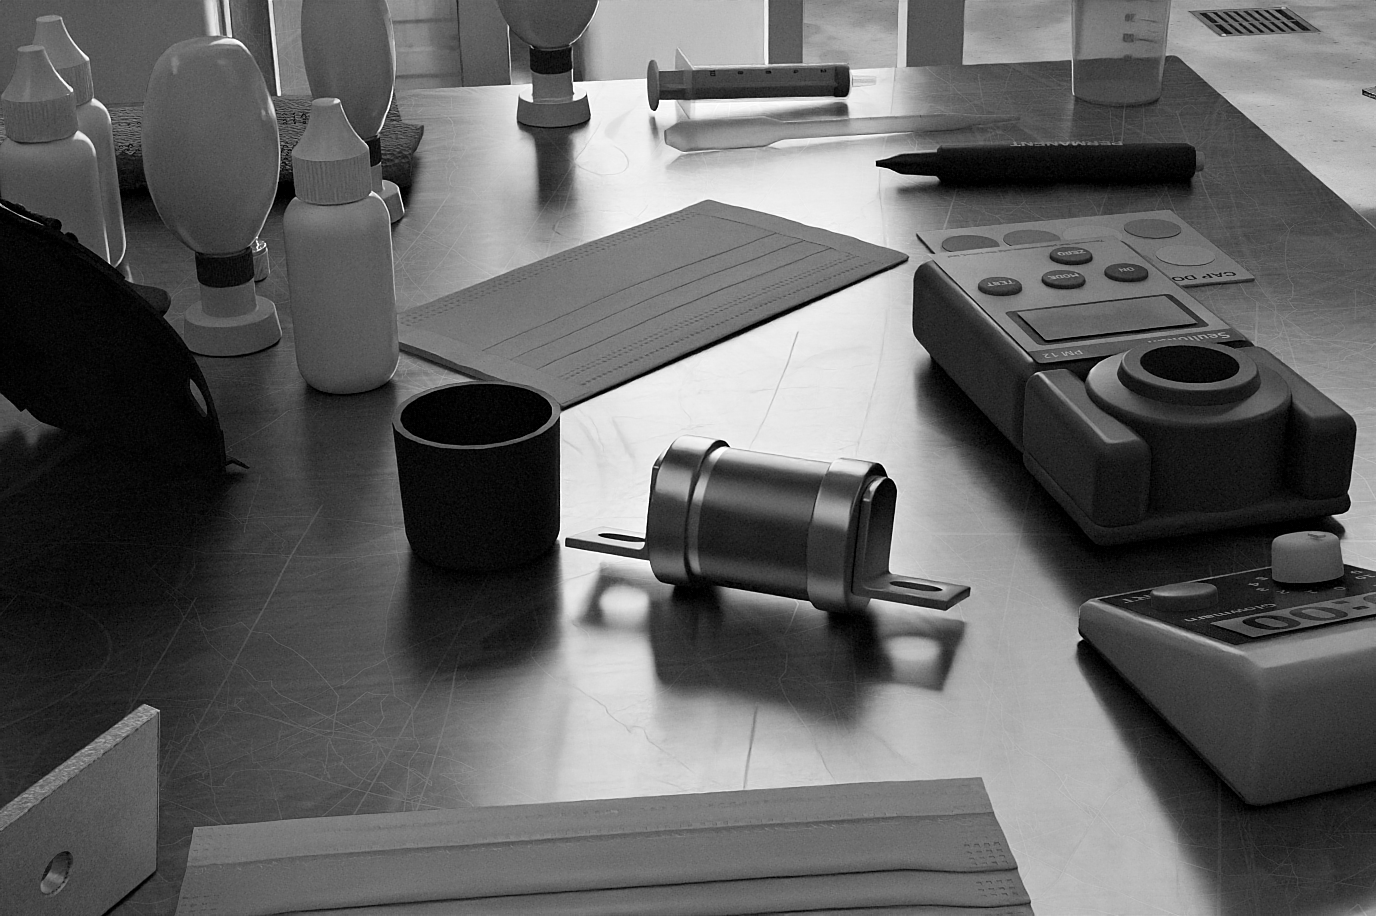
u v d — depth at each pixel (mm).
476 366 725
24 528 631
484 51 2703
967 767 513
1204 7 4360
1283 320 756
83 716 539
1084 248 729
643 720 534
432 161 929
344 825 494
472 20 2686
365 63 821
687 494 569
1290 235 832
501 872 473
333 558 611
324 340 701
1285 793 495
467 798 505
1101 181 892
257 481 656
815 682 548
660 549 574
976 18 4312
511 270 811
